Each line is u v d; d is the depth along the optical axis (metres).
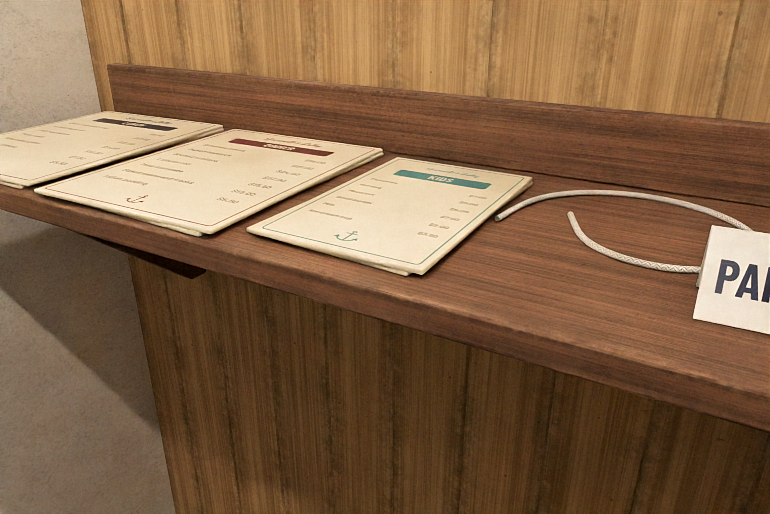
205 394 1.111
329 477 1.017
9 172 0.620
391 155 0.704
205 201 0.538
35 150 0.698
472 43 0.641
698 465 0.682
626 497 0.743
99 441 1.111
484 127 0.646
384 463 0.937
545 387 0.745
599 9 0.570
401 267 0.419
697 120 0.545
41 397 0.991
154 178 0.600
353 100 0.714
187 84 0.836
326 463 1.008
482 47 0.637
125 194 0.556
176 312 1.067
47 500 1.041
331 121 0.739
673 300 0.389
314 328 0.909
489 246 0.467
